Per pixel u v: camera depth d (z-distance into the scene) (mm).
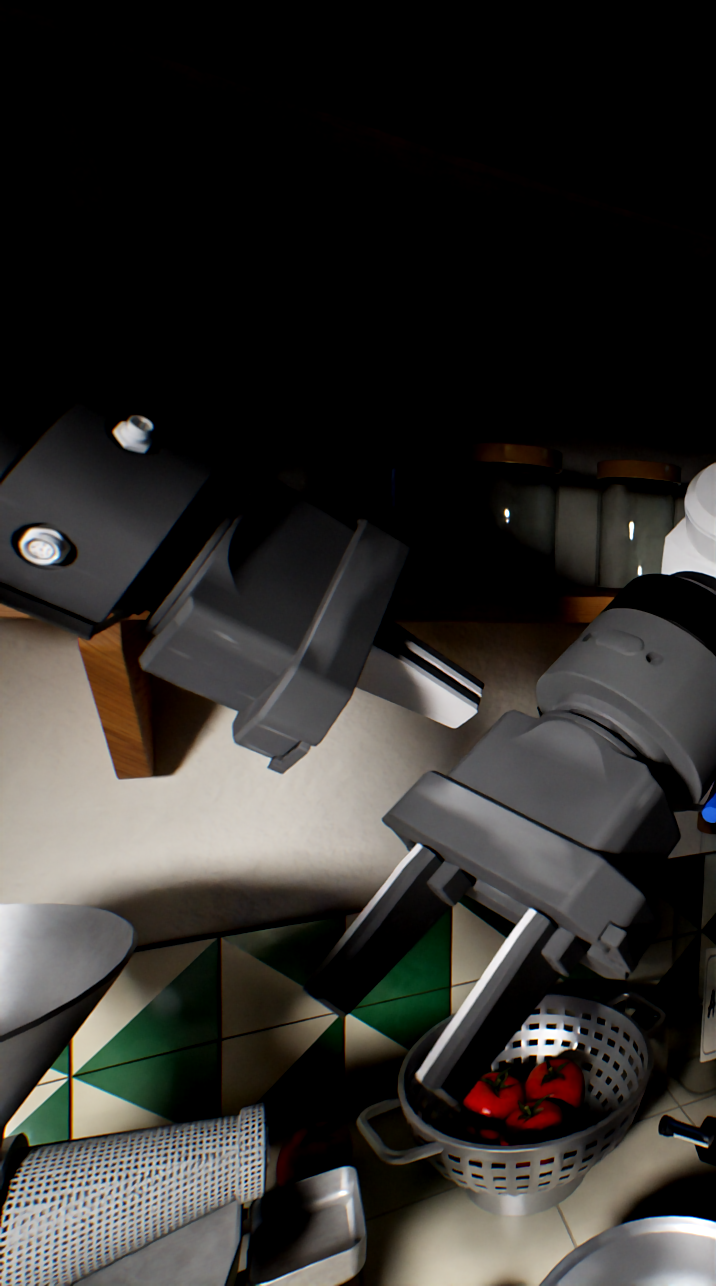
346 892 760
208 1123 451
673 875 940
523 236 661
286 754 307
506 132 610
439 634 774
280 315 674
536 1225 648
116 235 536
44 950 450
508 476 789
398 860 781
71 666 633
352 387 709
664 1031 922
